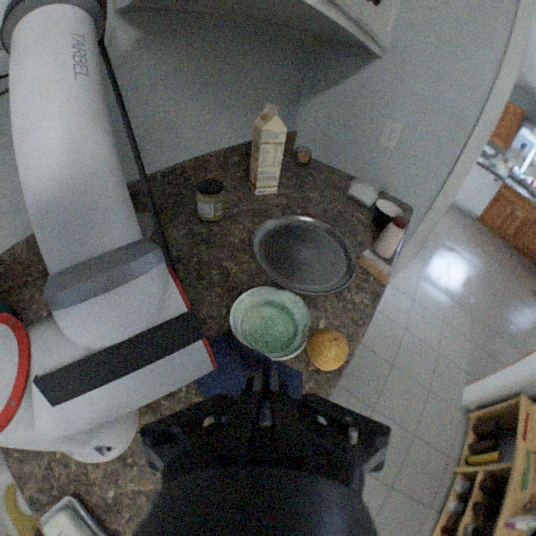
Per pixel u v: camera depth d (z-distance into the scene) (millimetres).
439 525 504
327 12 258
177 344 160
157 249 180
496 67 318
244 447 75
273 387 140
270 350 341
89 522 137
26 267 353
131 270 146
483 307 1621
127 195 169
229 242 524
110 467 203
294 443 74
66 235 124
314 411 110
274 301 381
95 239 136
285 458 67
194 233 533
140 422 256
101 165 139
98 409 132
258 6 324
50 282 127
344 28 322
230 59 488
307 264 500
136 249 158
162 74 391
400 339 1367
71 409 119
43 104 99
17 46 75
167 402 283
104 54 168
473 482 628
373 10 317
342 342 344
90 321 129
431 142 608
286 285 448
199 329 168
